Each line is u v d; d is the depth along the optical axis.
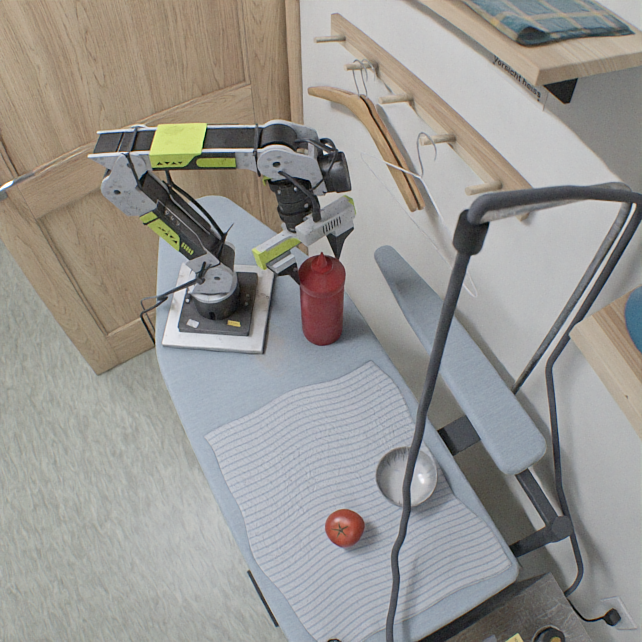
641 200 0.506
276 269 0.873
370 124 1.025
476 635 0.849
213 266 0.960
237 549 1.745
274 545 0.890
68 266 1.569
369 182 1.293
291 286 1.154
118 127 1.293
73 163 1.286
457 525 0.905
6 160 1.158
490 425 0.888
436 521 0.910
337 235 0.912
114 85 1.185
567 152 0.661
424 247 1.181
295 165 0.755
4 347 2.127
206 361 1.067
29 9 0.909
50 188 1.303
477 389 0.921
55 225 1.421
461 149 0.858
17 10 0.897
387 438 0.988
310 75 1.316
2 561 1.673
